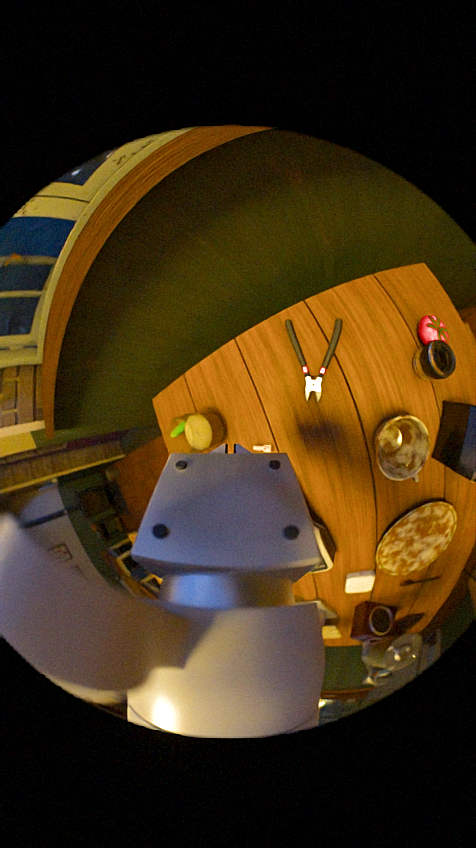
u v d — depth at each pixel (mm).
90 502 2740
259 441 329
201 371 372
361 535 243
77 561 2048
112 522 3102
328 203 63
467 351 82
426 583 128
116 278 136
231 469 86
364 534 239
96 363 284
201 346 410
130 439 2075
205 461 91
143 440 1892
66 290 90
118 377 381
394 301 151
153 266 146
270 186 52
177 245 126
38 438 408
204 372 368
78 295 124
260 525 59
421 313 127
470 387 94
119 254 104
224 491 74
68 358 219
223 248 151
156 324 267
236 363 326
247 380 321
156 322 262
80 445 1632
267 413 312
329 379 246
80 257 66
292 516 61
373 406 215
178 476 81
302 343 256
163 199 55
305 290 278
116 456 2137
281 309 340
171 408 441
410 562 167
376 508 228
